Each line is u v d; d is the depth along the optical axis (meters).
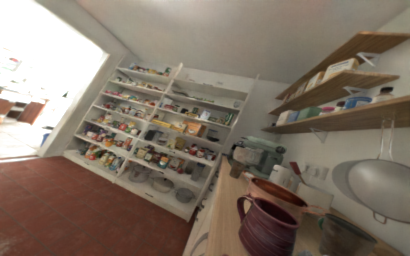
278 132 1.225
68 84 3.863
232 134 1.499
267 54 1.127
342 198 0.478
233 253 0.216
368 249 0.237
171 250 0.840
